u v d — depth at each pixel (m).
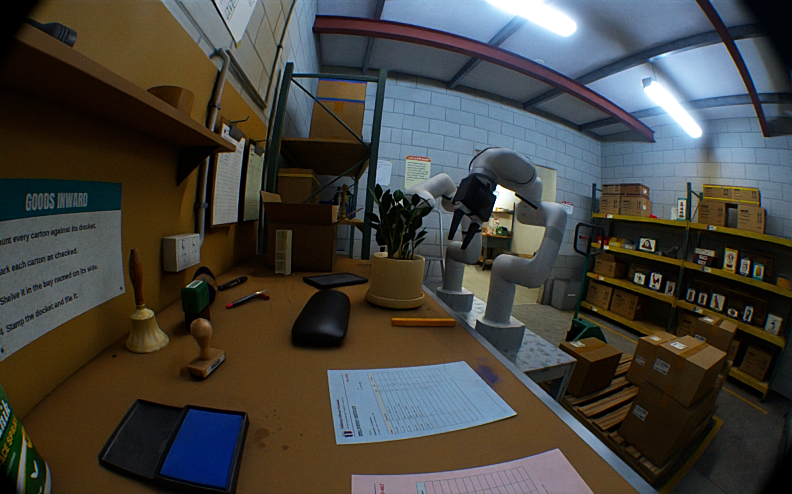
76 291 0.216
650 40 1.055
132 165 0.328
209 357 0.317
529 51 2.026
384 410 0.298
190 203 0.579
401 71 2.963
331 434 0.248
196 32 0.409
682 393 0.654
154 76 0.305
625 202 2.904
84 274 0.235
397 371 0.391
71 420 0.119
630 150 3.077
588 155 3.670
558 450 0.214
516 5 1.089
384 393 0.333
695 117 1.686
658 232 2.714
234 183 0.814
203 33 0.441
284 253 0.927
